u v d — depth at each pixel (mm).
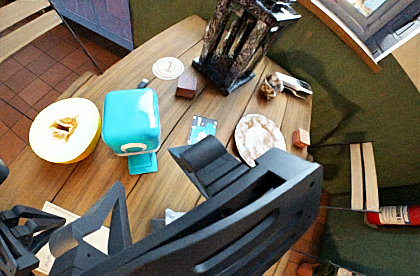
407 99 493
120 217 102
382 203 956
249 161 432
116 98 219
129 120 215
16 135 781
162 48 499
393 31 438
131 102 225
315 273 965
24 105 857
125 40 1364
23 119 829
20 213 133
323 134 959
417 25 339
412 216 647
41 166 271
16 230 115
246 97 533
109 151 340
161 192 350
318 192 55
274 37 382
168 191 356
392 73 464
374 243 854
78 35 1209
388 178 903
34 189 251
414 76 420
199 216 52
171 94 445
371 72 514
